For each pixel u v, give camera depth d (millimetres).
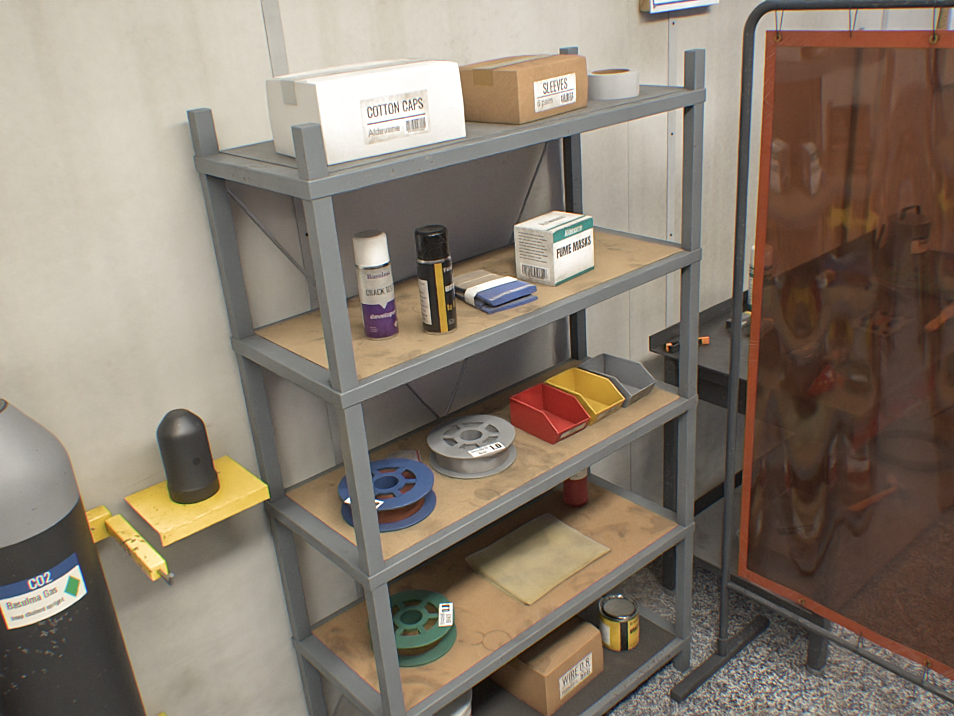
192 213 1702
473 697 2386
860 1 1705
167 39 1588
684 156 1995
